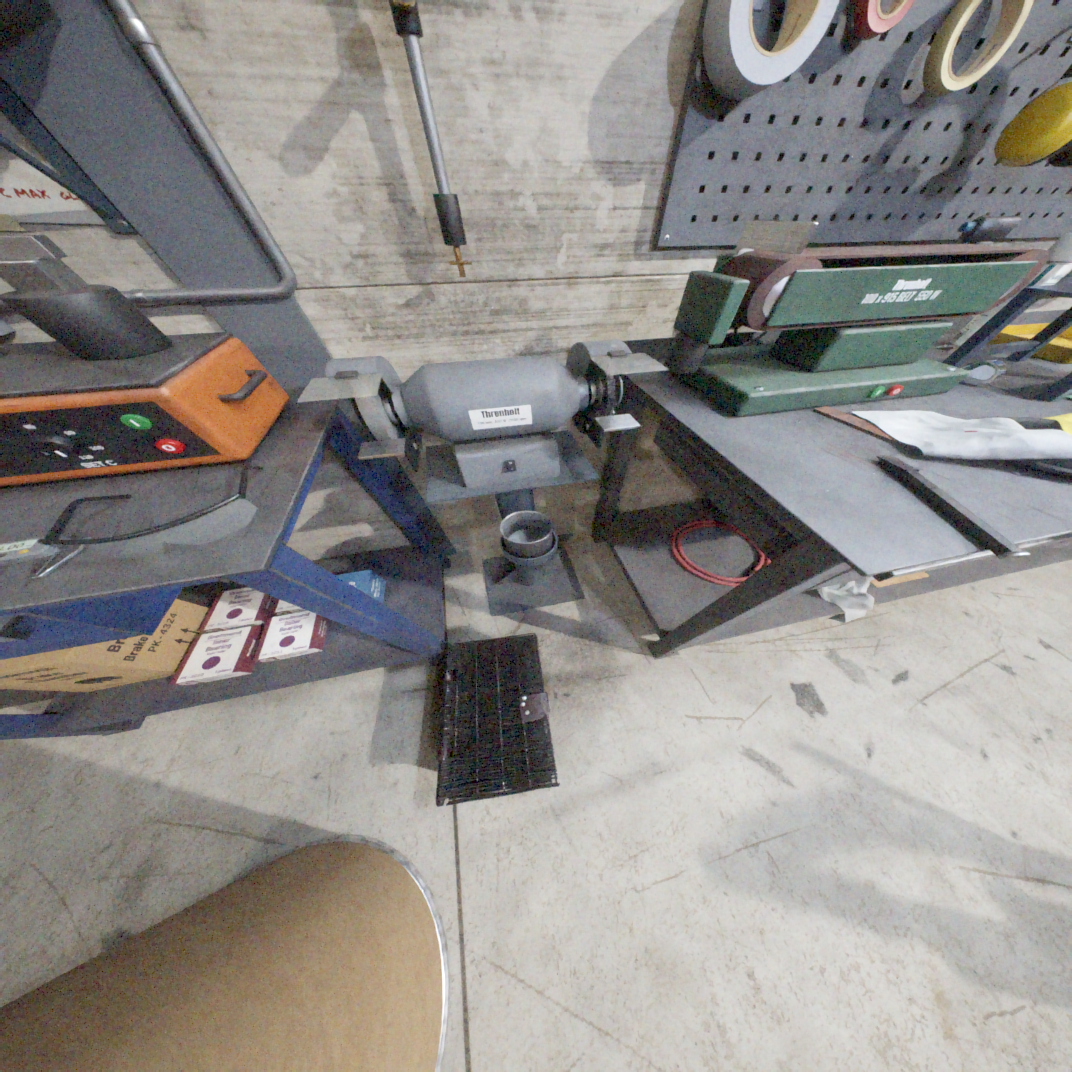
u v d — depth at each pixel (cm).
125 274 45.3
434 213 46.6
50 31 30.1
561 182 46.6
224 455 40.9
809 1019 57.1
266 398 48.8
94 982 35.1
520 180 45.6
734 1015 57.4
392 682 97.9
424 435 80.1
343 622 54.3
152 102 34.1
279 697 95.0
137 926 64.7
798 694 95.1
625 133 43.8
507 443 56.5
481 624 111.5
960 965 61.1
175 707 79.4
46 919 65.4
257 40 33.0
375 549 120.1
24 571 30.8
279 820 75.9
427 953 57.9
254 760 84.2
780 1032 56.2
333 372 41.2
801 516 35.9
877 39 40.1
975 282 46.5
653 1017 57.3
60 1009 31.9
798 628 110.0
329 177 41.7
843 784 80.3
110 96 33.4
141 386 32.7
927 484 37.8
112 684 80.8
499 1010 57.8
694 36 38.3
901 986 59.5
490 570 127.0
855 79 42.6
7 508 37.3
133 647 75.4
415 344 61.4
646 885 68.4
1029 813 76.3
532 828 74.8
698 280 44.8
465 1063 54.2
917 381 54.5
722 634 92.1
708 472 62.1
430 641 82.5
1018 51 45.0
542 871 69.9
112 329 35.4
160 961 37.9
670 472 117.4
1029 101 48.2
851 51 40.5
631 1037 55.9
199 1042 31.6
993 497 38.2
